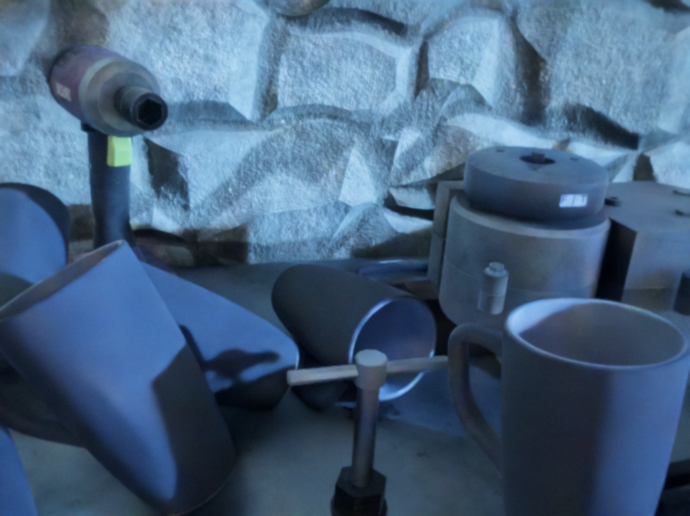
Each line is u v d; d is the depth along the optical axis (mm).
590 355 368
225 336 457
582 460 303
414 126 761
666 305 506
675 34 807
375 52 717
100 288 341
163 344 365
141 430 357
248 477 437
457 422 505
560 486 312
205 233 742
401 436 486
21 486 342
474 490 437
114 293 347
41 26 624
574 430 299
